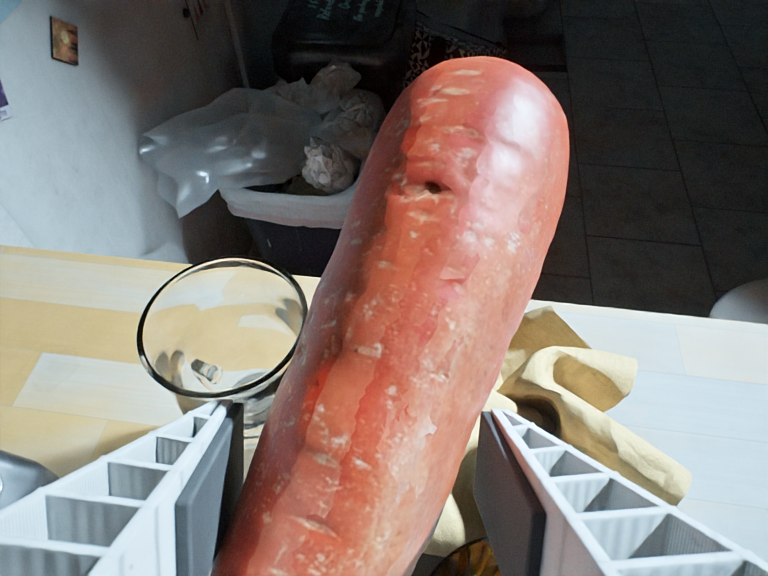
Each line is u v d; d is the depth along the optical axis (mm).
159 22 1029
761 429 347
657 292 1543
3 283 430
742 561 58
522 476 79
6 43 686
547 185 93
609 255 1628
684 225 1695
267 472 82
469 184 87
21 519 61
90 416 361
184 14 1112
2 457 267
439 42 1503
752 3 2517
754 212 1723
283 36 1266
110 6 881
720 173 1834
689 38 2346
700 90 2118
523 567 73
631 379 305
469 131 90
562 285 1565
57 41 767
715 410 355
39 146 759
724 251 1629
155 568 63
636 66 2225
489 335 86
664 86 2138
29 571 54
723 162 1866
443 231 84
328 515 76
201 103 1235
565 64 2235
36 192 763
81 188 857
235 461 95
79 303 417
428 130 92
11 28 691
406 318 81
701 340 387
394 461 78
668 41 2337
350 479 76
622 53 2285
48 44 756
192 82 1182
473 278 84
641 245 1649
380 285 84
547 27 2421
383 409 79
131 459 77
